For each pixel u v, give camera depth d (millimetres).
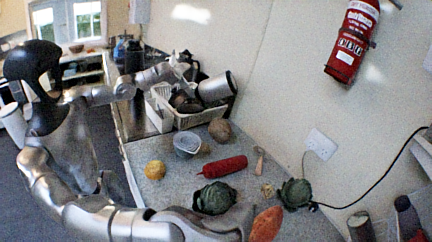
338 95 331
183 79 547
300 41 384
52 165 264
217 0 624
